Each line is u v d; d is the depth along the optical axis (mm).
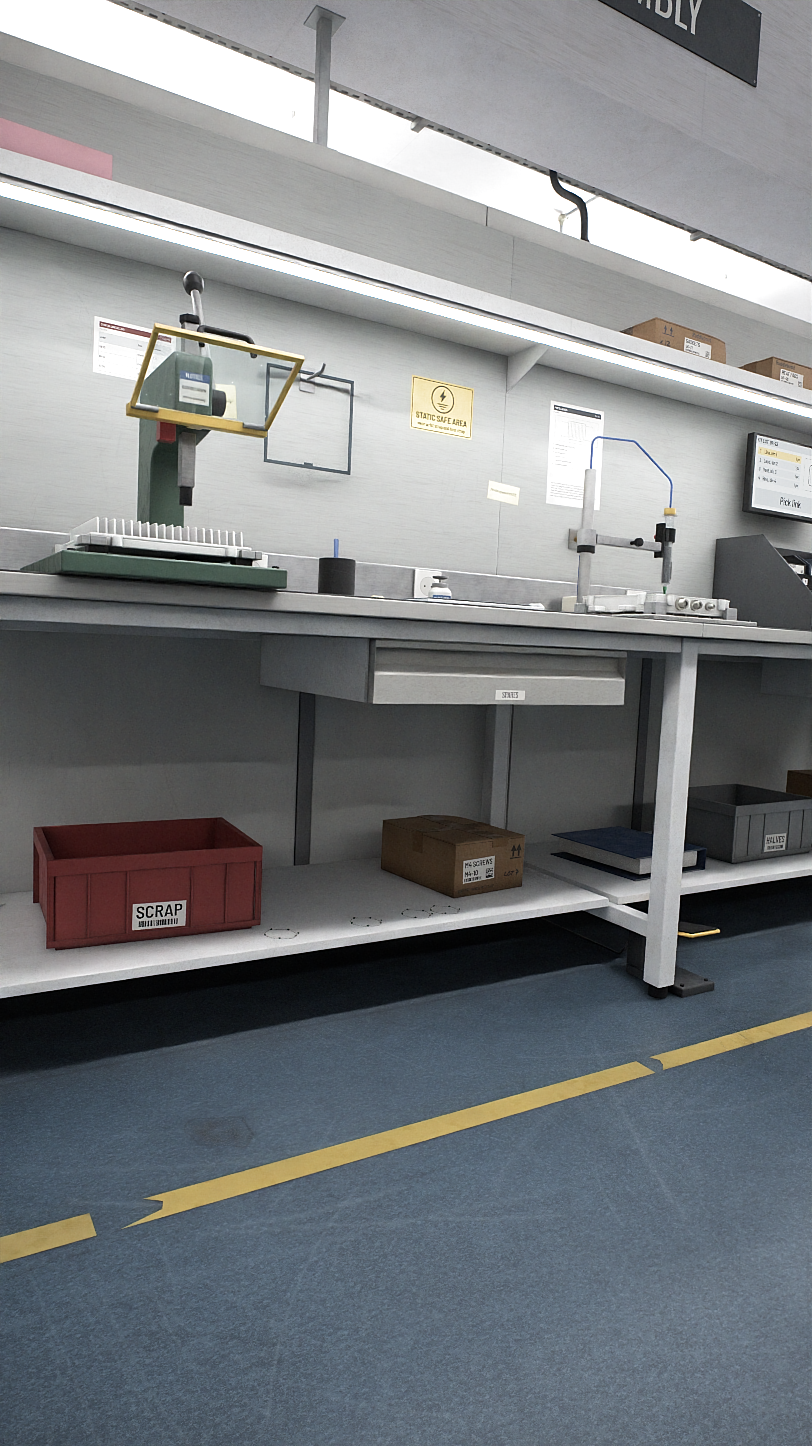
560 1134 1403
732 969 2188
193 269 1981
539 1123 1433
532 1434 860
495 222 2440
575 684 1765
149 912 1656
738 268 5244
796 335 3086
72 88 1849
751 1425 880
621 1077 1600
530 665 1728
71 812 2018
